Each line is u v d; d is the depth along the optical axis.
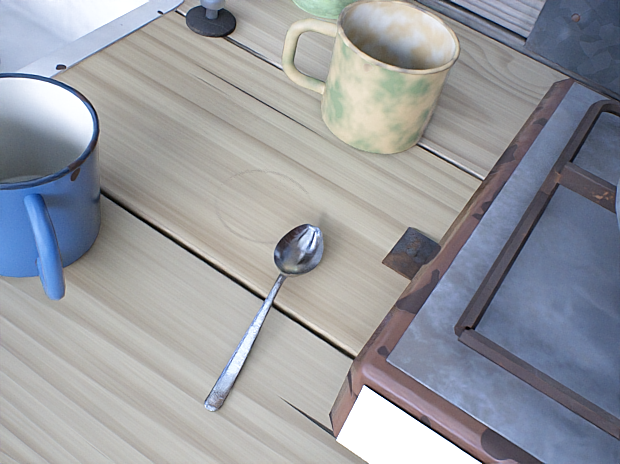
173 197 0.441
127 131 0.473
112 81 0.504
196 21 0.559
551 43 0.616
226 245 0.424
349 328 0.400
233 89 0.524
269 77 0.541
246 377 0.367
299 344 0.387
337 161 0.492
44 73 0.494
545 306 0.326
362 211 0.464
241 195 0.453
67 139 0.400
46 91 0.379
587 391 0.299
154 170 0.454
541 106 0.446
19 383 0.343
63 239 0.369
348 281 0.422
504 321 0.316
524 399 0.291
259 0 0.611
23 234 0.350
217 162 0.469
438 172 0.504
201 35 0.561
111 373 0.355
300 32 0.482
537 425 0.284
